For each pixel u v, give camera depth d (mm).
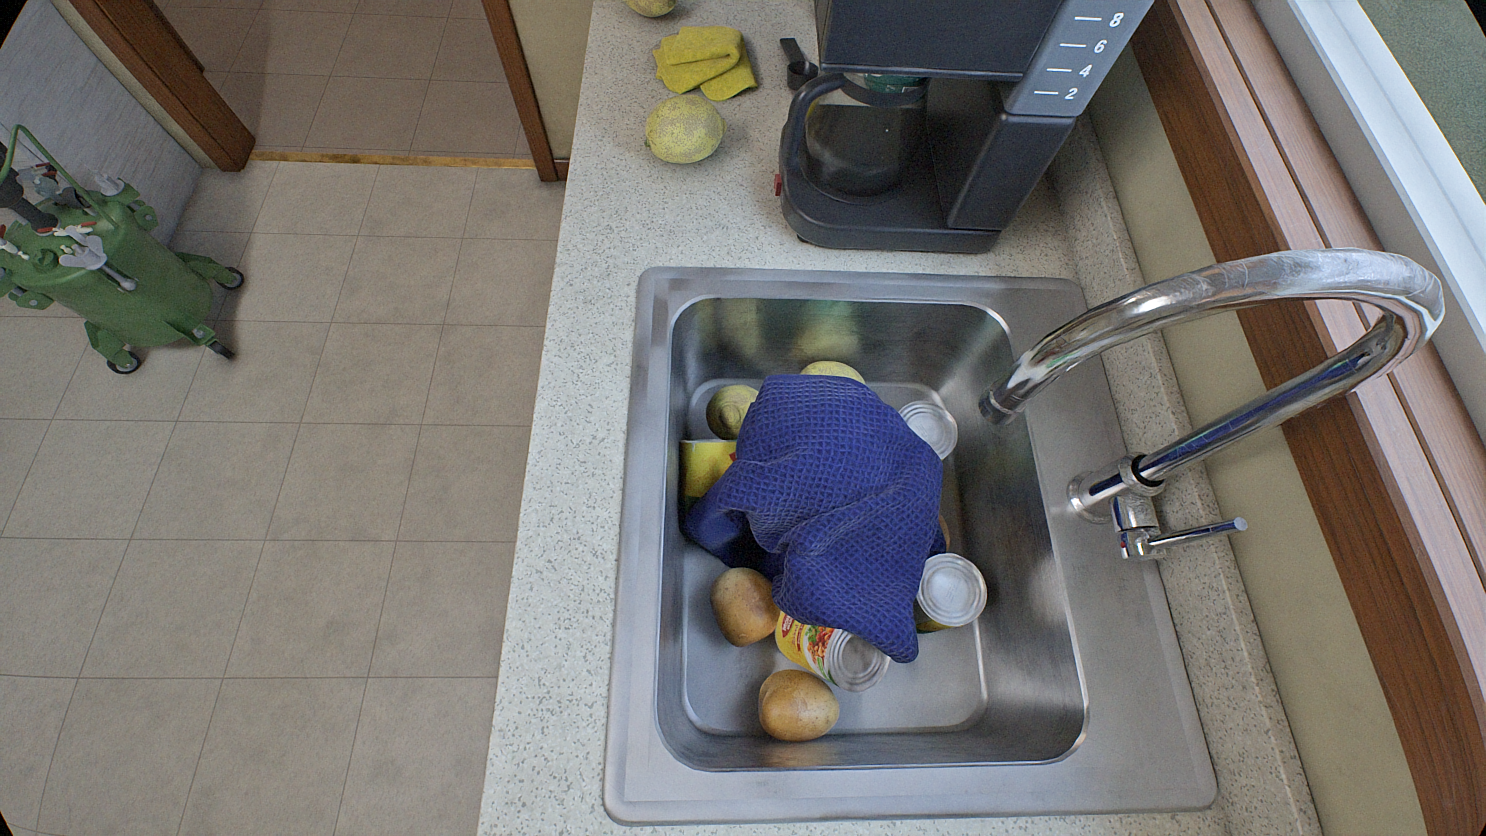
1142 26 613
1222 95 494
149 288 1395
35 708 1249
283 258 1726
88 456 1468
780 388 642
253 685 1293
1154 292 283
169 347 1596
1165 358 583
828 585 601
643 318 645
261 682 1296
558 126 1719
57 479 1442
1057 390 640
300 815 1206
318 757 1248
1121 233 643
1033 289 691
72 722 1245
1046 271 706
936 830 477
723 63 773
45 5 1339
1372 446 374
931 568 633
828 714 606
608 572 543
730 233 701
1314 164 468
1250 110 489
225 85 1979
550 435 591
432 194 1847
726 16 856
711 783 480
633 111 771
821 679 676
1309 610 446
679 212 710
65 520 1406
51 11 1360
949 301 680
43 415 1503
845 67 487
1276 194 452
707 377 804
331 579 1388
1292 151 472
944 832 477
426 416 1560
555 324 641
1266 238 447
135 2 1476
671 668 598
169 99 1606
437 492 1483
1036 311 679
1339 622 424
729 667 675
